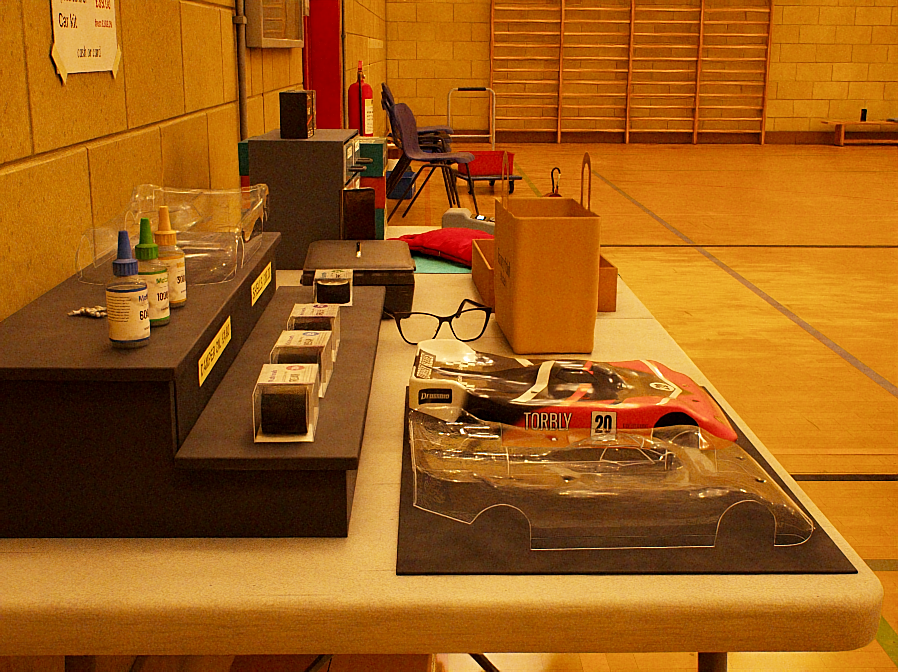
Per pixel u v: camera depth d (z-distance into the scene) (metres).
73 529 0.934
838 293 5.482
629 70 13.873
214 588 0.851
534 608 0.835
